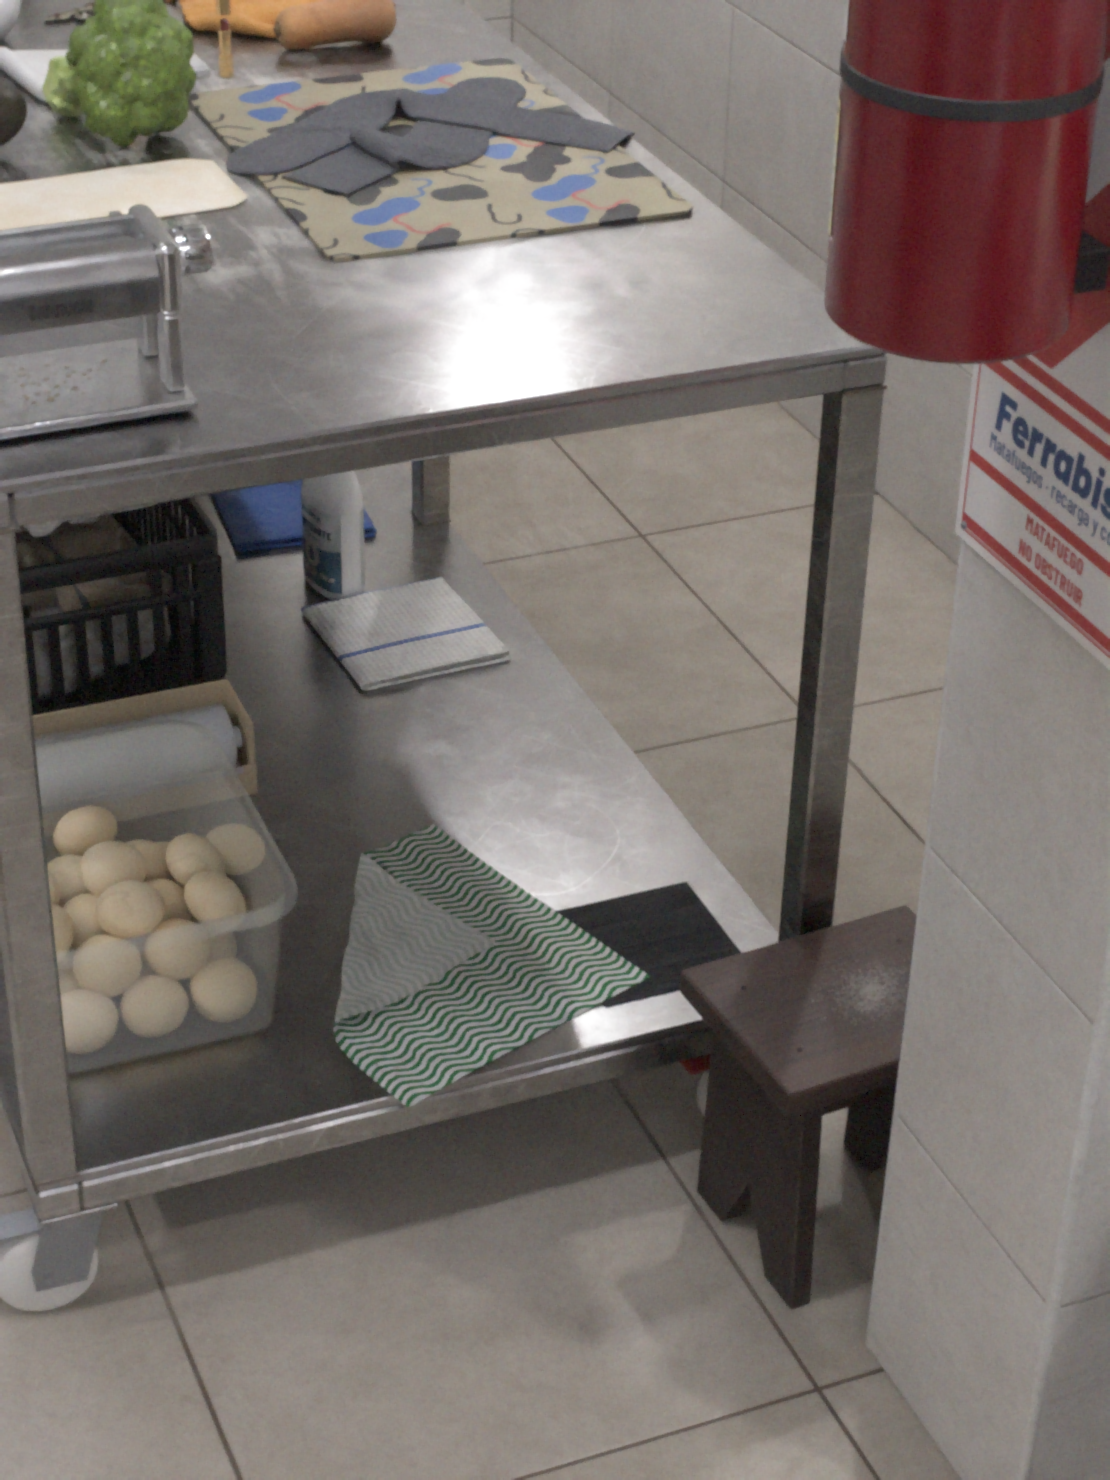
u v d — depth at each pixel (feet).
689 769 10.723
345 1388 7.842
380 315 7.417
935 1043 7.202
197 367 7.102
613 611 11.798
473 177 8.302
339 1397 7.812
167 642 10.206
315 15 9.295
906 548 12.353
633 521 12.524
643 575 12.082
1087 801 6.215
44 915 7.221
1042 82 5.130
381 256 7.782
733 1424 7.753
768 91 13.068
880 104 5.230
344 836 9.235
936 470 12.227
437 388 7.018
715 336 7.340
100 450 6.672
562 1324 8.085
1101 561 5.935
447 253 7.810
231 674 10.138
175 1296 8.150
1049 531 6.119
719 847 10.260
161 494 6.700
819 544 7.690
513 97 8.916
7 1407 7.748
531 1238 8.402
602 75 14.943
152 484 6.675
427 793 9.473
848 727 8.001
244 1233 8.393
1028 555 6.228
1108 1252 6.834
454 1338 8.025
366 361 7.154
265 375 7.067
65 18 9.616
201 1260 8.286
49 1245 7.905
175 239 6.846
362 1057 8.210
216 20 9.487
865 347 7.312
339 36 9.361
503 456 13.078
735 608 11.842
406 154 8.330
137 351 7.075
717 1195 8.453
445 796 9.459
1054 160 5.243
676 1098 8.994
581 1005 8.455
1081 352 5.846
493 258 7.785
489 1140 8.794
